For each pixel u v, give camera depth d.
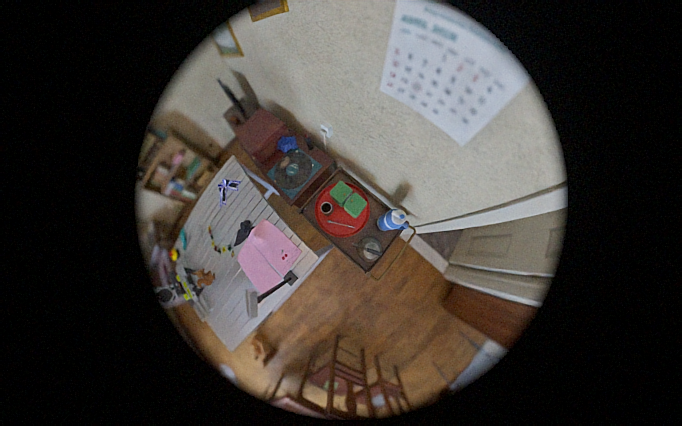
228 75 0.983
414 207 0.763
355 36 0.218
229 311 0.475
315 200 0.869
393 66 0.243
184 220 1.409
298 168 0.900
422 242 1.457
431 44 0.144
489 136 0.209
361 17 0.161
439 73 0.188
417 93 0.267
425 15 0.097
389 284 1.327
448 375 0.812
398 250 1.433
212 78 0.830
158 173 0.730
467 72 0.144
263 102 1.128
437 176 0.455
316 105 0.626
